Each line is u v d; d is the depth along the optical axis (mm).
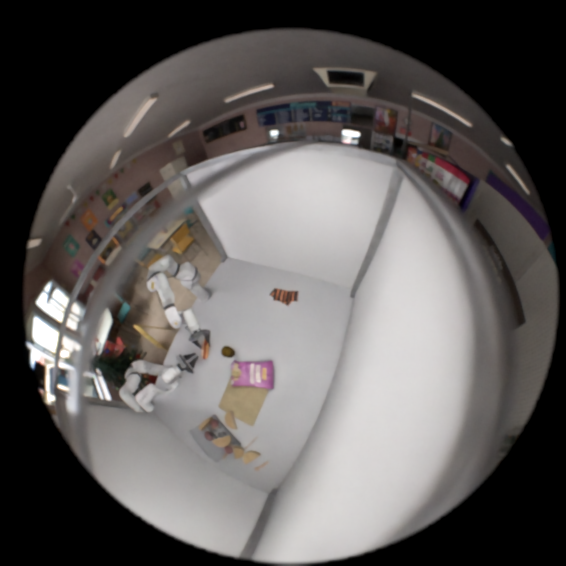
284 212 772
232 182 672
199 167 565
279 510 184
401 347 246
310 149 399
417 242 265
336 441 309
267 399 802
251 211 837
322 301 1106
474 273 70
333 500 101
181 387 837
